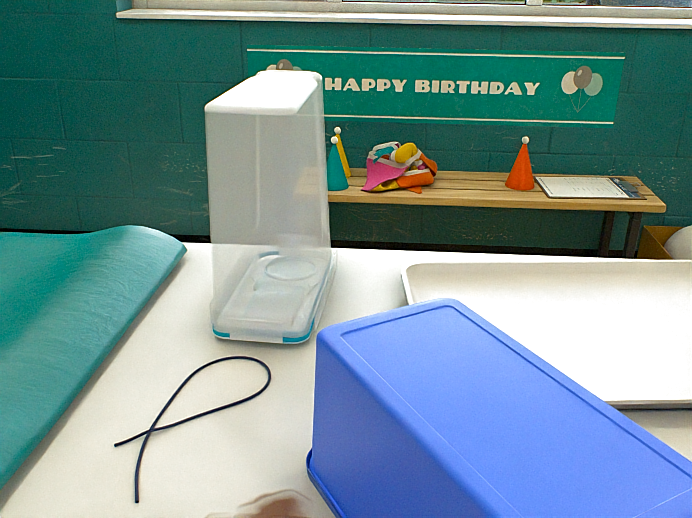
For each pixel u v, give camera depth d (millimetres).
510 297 855
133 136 2567
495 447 400
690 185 2512
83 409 644
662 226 2565
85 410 643
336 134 2369
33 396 621
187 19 2367
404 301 848
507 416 427
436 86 2421
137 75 2472
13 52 2466
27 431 584
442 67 2393
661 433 623
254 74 2443
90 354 697
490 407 435
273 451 594
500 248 2658
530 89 2405
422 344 503
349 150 2538
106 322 747
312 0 2494
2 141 2608
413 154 2301
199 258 957
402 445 423
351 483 499
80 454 588
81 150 2603
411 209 2618
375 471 461
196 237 2720
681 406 648
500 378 464
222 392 671
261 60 2422
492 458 391
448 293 863
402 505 435
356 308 830
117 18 2394
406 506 430
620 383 688
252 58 2421
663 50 2325
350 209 2634
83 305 760
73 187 2668
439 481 391
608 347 750
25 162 2638
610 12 2434
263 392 672
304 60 2412
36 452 589
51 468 572
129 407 648
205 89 2478
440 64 2389
